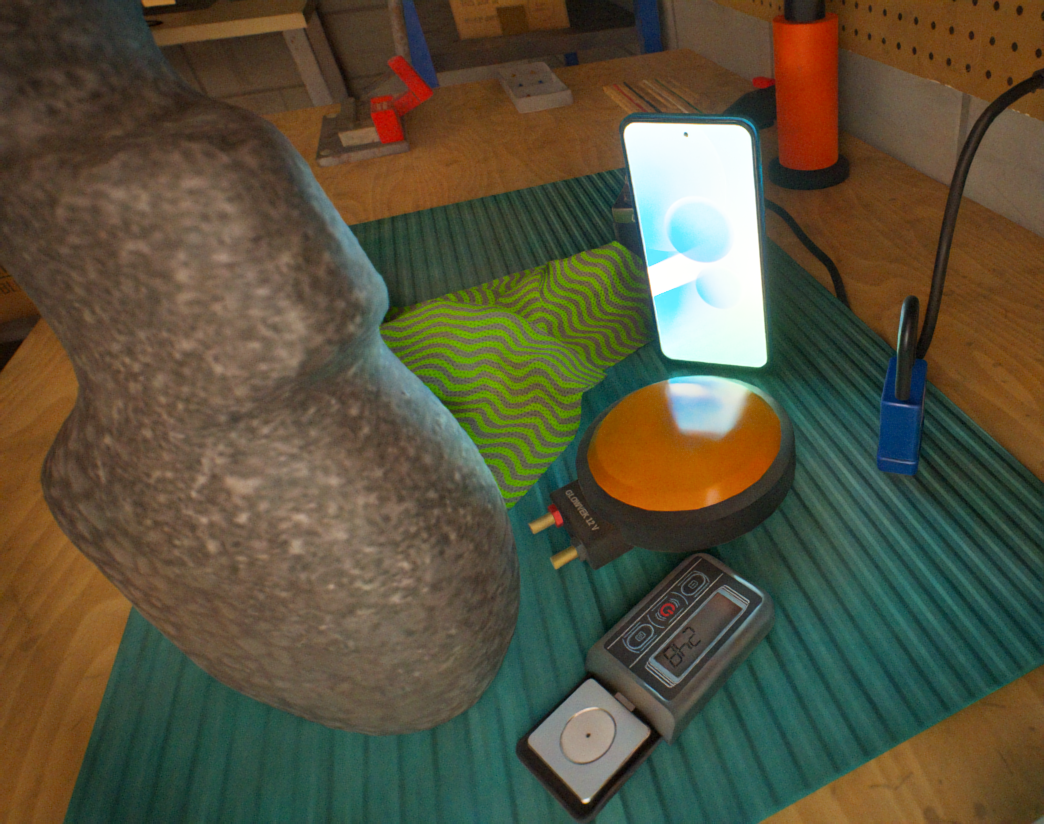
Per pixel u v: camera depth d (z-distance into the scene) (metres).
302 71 1.899
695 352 0.451
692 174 0.379
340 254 0.180
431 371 0.405
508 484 0.380
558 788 0.253
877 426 0.405
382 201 0.732
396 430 0.213
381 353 0.216
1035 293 0.520
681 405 0.360
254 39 2.261
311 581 0.204
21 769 0.275
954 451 0.385
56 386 0.488
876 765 0.260
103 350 0.173
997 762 0.259
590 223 0.651
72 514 0.209
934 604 0.309
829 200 0.675
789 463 0.343
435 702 0.253
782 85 0.662
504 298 0.491
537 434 0.410
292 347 0.173
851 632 0.300
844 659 0.290
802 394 0.432
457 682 0.252
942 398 0.422
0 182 0.148
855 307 0.517
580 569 0.334
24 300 1.990
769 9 0.877
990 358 0.458
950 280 0.542
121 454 0.188
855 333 0.483
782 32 0.633
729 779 0.255
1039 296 0.517
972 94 0.591
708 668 0.276
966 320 0.496
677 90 0.972
